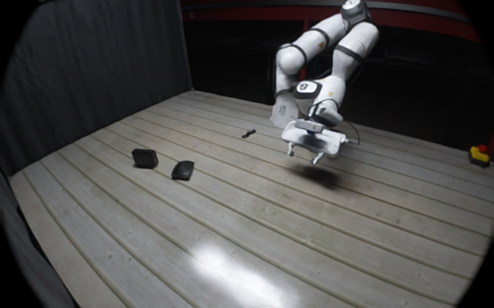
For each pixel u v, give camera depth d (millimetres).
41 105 951
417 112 3235
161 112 1397
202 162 939
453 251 542
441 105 3468
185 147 1042
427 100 3649
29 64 851
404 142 1017
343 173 849
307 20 2425
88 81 1116
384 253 566
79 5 959
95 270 545
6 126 831
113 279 527
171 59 1528
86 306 464
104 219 693
